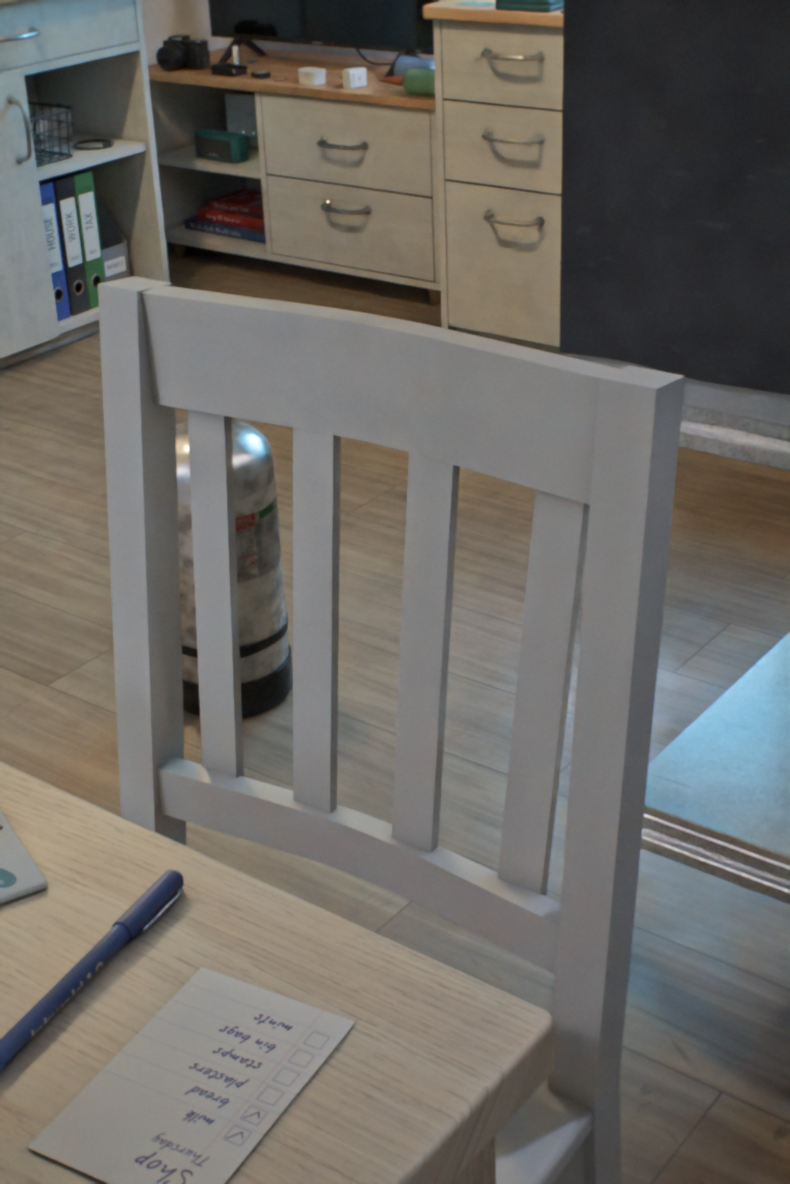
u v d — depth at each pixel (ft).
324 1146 2.114
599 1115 3.447
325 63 13.910
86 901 2.587
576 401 2.961
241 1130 2.138
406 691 3.476
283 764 7.347
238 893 2.589
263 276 14.147
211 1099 2.190
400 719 3.508
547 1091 3.464
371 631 8.413
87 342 12.753
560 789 7.082
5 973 2.441
